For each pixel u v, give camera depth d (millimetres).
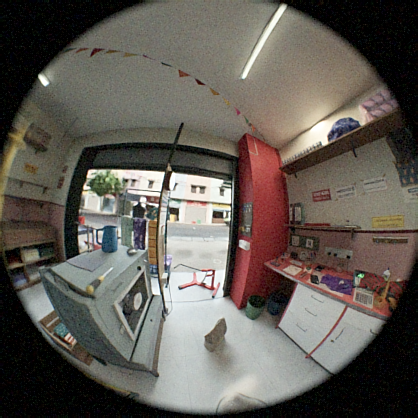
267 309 591
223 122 968
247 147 1058
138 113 684
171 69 282
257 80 353
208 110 795
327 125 371
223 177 1322
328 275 281
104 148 779
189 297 908
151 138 959
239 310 678
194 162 1183
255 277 811
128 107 547
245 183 1102
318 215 647
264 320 454
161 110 733
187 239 4224
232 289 958
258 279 819
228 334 364
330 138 339
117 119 642
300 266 581
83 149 584
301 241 801
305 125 615
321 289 214
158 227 685
